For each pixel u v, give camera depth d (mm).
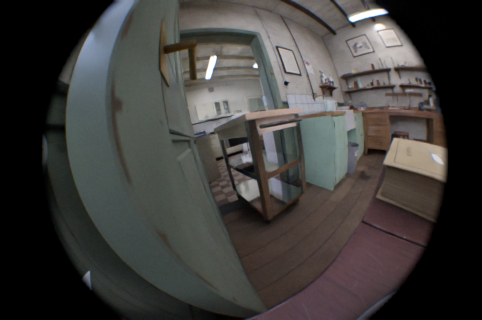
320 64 1600
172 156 114
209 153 2227
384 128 1051
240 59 2652
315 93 1455
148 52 58
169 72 173
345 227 615
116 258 101
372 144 1355
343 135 1012
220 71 3323
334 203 912
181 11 592
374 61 884
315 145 1184
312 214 901
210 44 1743
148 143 61
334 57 1702
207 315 201
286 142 1398
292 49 1297
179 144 251
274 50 1170
